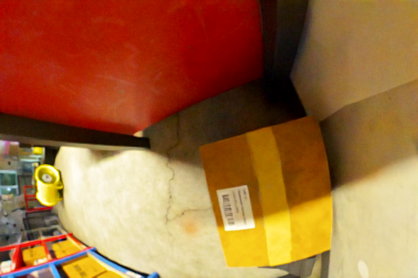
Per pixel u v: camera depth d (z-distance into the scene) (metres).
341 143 0.188
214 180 0.273
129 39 0.153
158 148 0.588
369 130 0.106
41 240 0.533
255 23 0.184
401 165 0.051
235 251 0.238
